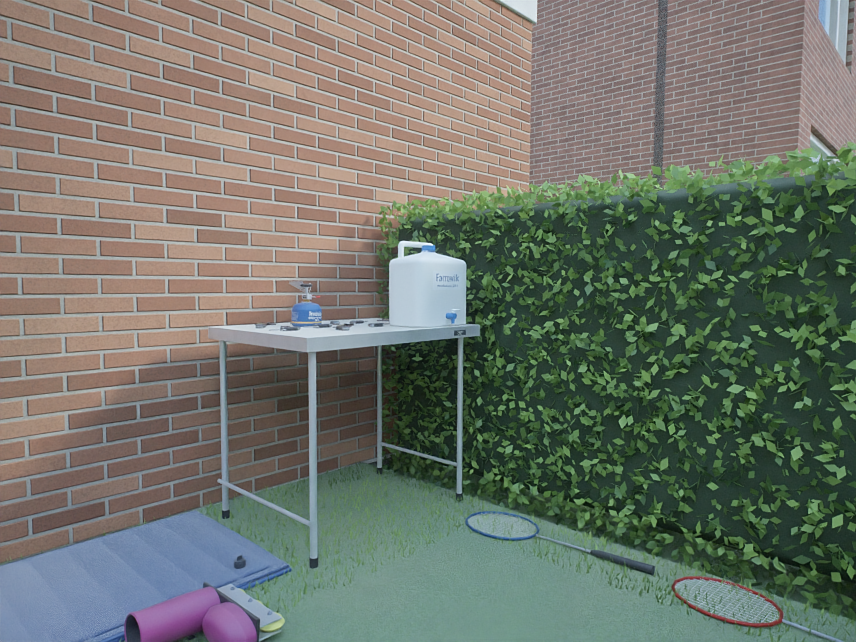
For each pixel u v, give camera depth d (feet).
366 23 8.828
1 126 5.628
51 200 5.949
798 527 5.471
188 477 7.165
